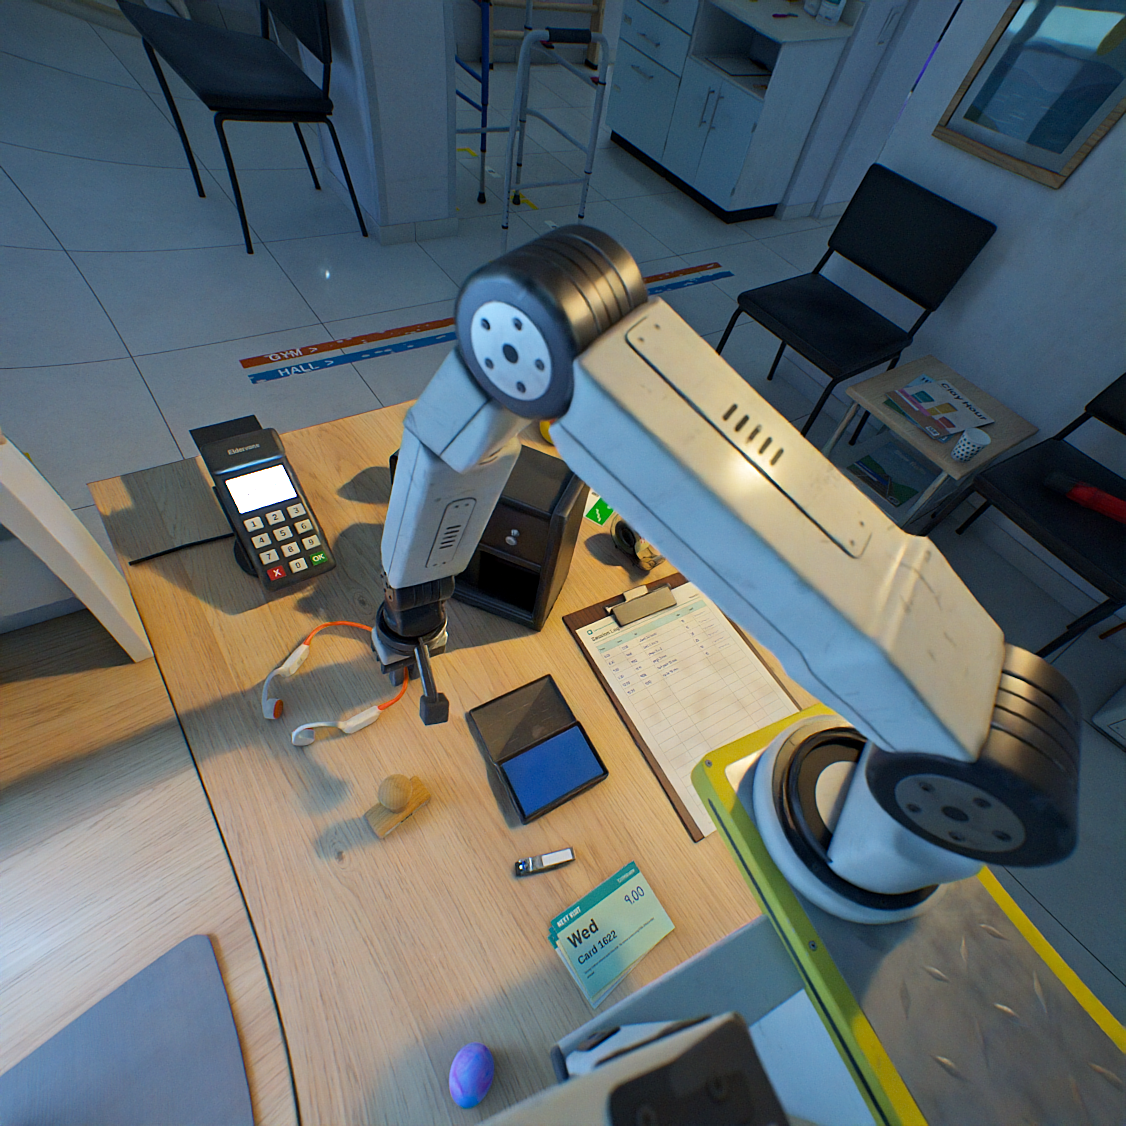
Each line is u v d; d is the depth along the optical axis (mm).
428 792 659
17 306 2065
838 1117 483
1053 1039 397
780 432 316
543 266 275
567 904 634
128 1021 536
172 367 2034
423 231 2778
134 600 749
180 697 690
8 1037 536
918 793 320
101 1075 523
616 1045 290
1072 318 1810
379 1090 532
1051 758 296
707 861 683
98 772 634
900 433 1808
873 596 294
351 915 596
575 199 3349
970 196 1893
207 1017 540
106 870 590
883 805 344
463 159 3396
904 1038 377
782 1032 521
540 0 4370
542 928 617
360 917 596
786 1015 513
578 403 285
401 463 436
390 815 639
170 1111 515
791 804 423
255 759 664
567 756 711
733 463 291
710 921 648
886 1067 368
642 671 806
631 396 279
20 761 633
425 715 600
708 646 849
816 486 308
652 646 832
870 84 3323
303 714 702
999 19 1768
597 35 2307
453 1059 548
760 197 3493
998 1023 394
